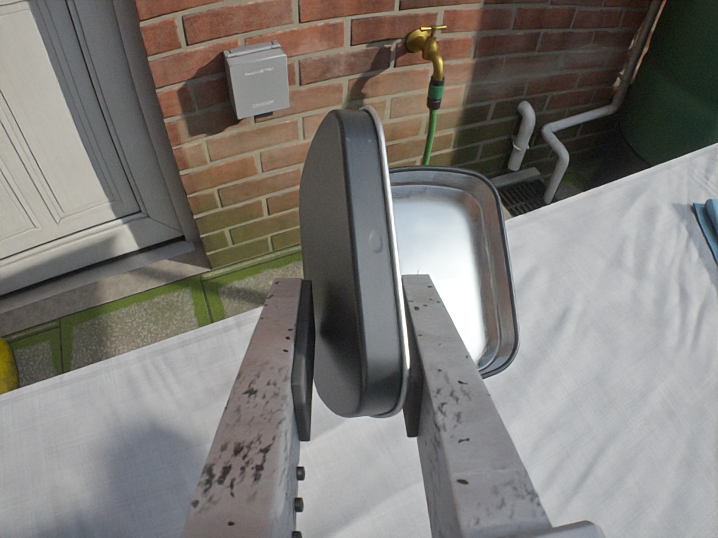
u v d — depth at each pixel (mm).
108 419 199
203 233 1184
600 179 1485
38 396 201
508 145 1421
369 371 73
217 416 206
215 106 923
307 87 982
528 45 1118
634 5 1125
